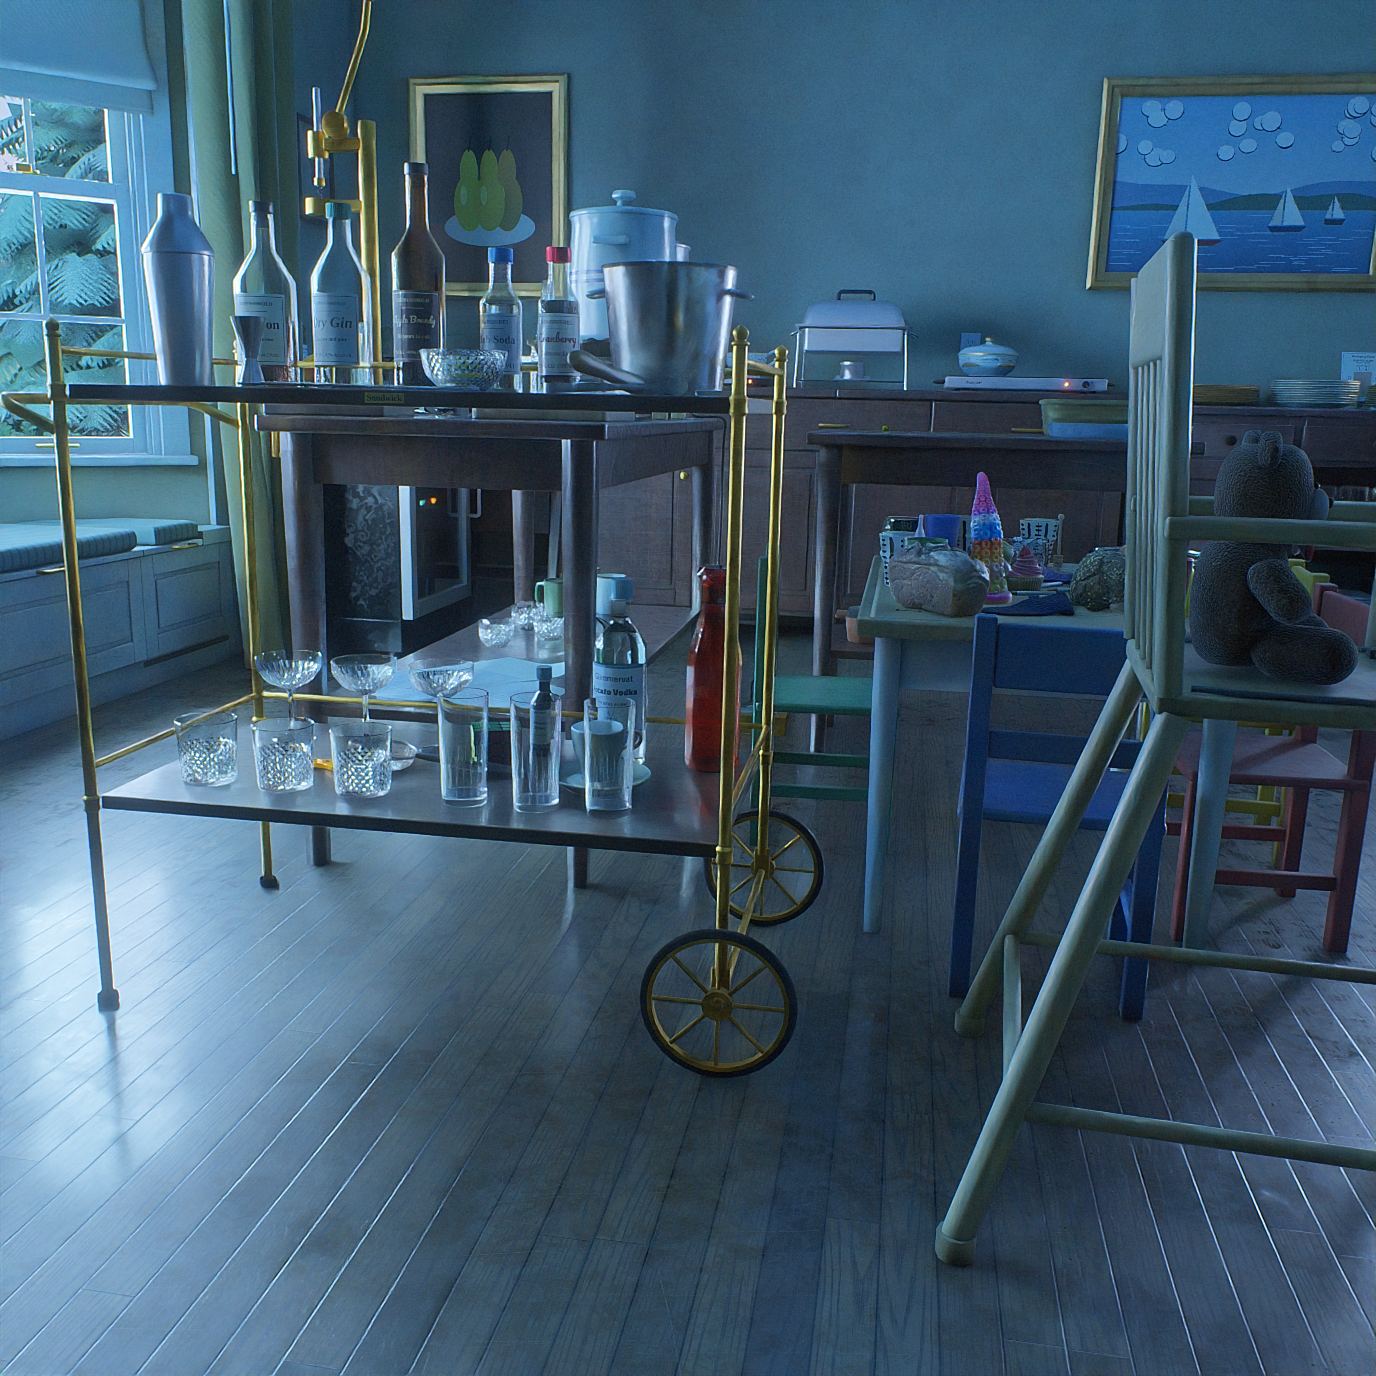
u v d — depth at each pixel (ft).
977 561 6.424
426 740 6.677
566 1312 3.907
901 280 15.338
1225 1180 4.660
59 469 5.283
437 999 5.939
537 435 6.694
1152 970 6.422
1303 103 14.185
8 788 8.954
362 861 7.695
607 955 6.457
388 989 6.028
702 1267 4.126
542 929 6.758
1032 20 14.494
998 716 11.756
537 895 7.225
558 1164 4.669
